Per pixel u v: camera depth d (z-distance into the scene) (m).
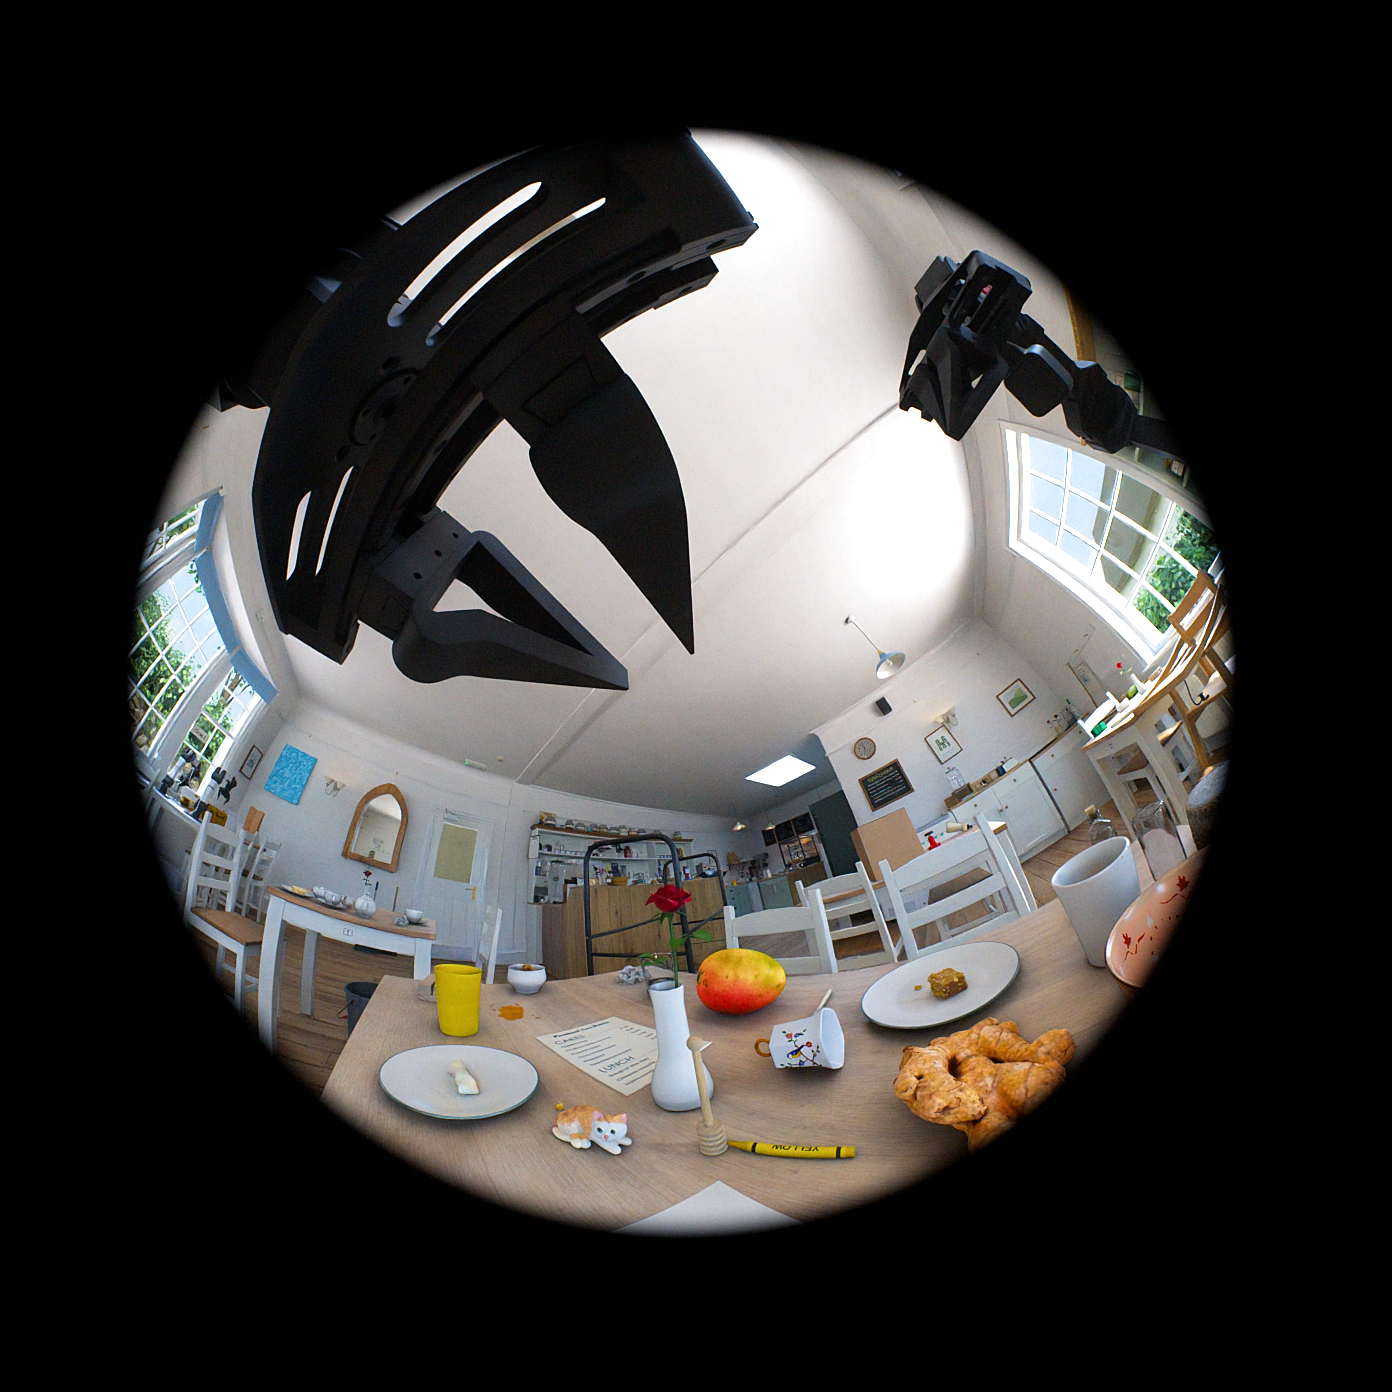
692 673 2.648
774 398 1.049
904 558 1.905
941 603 2.347
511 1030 0.181
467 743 3.016
